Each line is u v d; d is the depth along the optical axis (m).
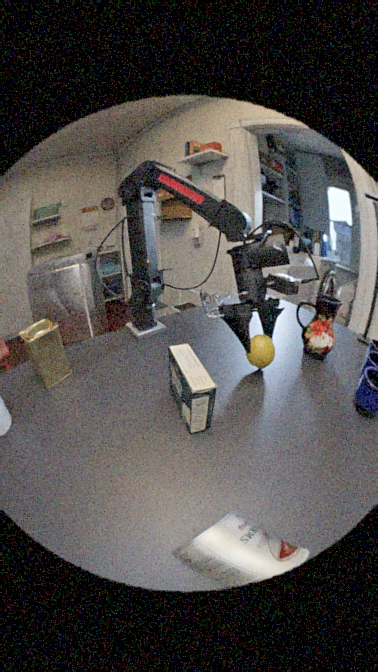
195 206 0.341
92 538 0.126
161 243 2.074
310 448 0.244
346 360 0.435
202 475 0.229
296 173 1.771
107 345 0.509
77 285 1.529
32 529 0.088
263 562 0.065
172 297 2.241
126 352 0.482
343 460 0.205
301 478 0.203
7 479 0.151
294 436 0.270
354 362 0.424
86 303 1.630
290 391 0.359
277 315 0.398
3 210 1.269
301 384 0.374
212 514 0.177
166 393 0.366
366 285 0.703
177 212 1.678
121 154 2.084
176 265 1.996
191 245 1.722
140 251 0.441
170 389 0.369
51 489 0.176
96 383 0.384
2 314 1.996
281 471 0.220
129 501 0.190
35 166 1.281
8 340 2.199
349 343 0.512
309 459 0.227
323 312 0.400
